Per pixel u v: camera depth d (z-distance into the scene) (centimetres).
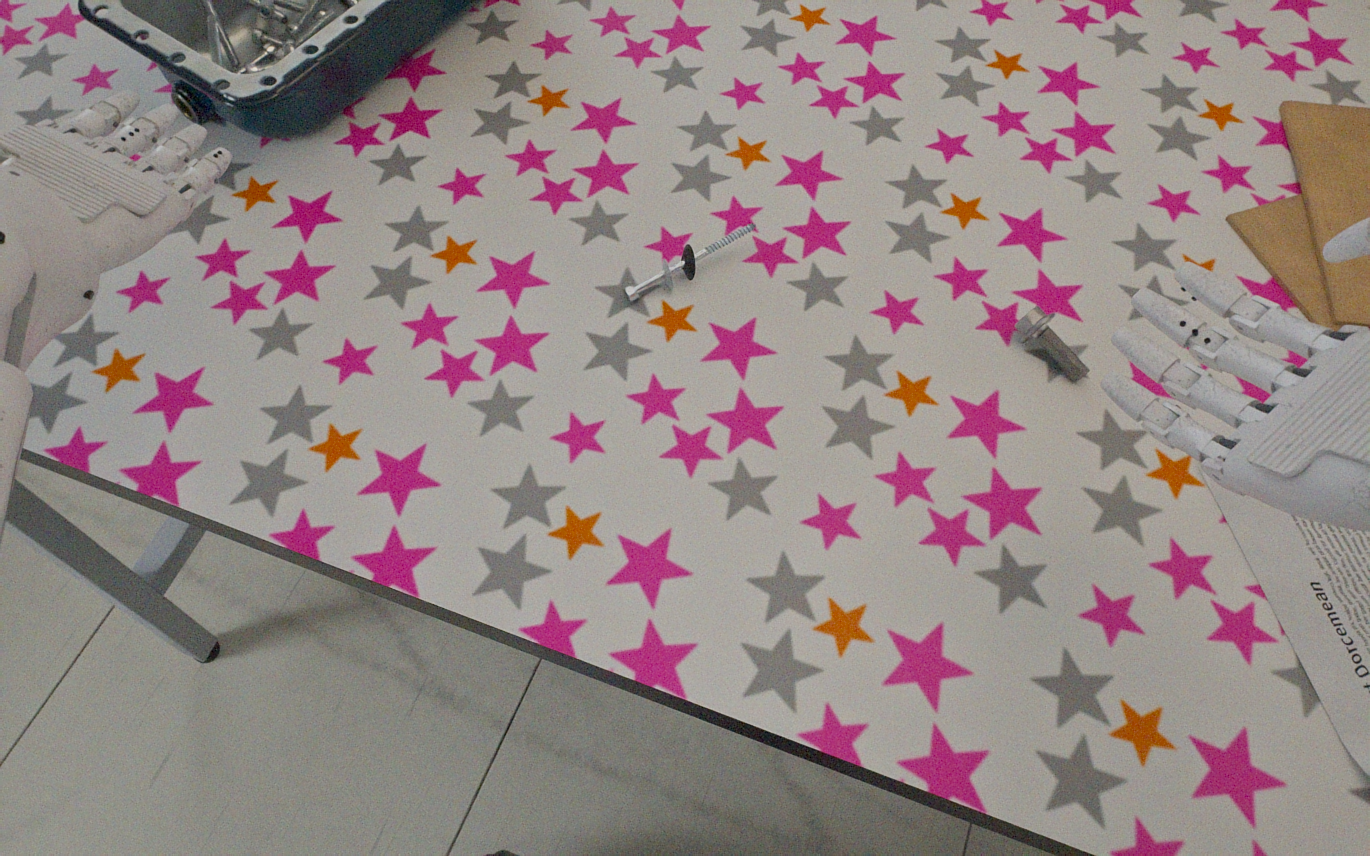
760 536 55.4
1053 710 50.4
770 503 56.5
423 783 123.9
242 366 61.5
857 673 51.5
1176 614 53.0
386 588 54.6
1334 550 54.7
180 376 61.2
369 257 65.8
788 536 55.4
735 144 70.8
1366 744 49.3
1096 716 50.3
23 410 31.9
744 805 122.3
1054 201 67.9
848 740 49.8
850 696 50.9
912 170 69.4
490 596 53.8
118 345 62.4
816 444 58.4
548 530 55.7
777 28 77.1
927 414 59.4
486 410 59.8
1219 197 67.9
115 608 135.8
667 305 63.6
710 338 62.3
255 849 120.2
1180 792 48.4
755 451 58.2
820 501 56.5
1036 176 69.1
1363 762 48.7
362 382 60.8
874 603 53.4
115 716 128.4
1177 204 67.6
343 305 63.8
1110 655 51.9
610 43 76.4
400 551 55.2
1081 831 47.5
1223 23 77.0
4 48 76.7
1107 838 47.4
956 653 52.0
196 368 61.5
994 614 53.0
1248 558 54.5
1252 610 53.0
